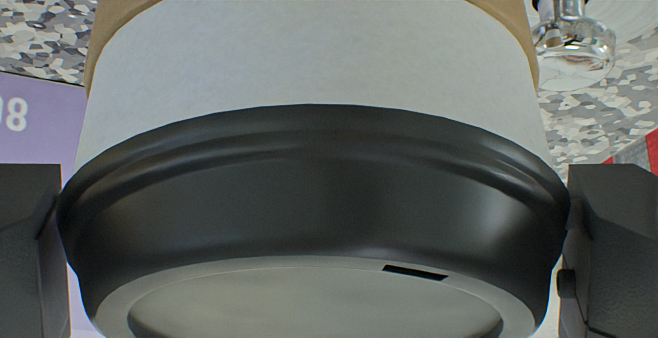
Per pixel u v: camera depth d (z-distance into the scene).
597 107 0.339
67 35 0.307
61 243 0.179
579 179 0.174
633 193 0.169
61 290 0.179
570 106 0.338
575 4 0.274
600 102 0.337
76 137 0.319
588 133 0.352
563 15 0.273
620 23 0.290
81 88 0.326
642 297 0.157
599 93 0.333
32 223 0.162
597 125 0.348
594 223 0.163
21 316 0.163
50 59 0.316
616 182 0.173
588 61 0.268
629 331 0.160
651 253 0.155
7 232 0.158
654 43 0.312
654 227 0.158
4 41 0.309
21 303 0.162
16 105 0.317
